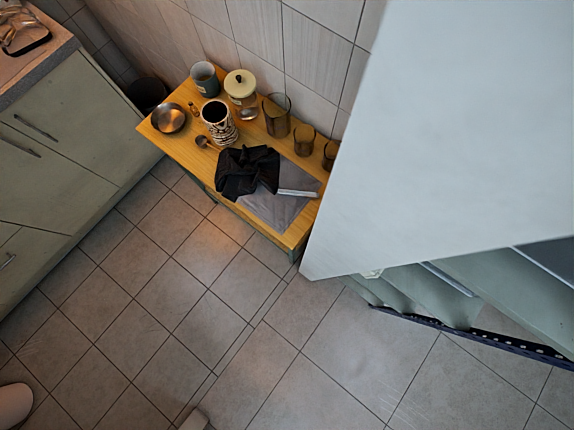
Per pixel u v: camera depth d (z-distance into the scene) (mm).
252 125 908
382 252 252
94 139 1270
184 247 1648
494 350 1477
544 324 401
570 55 57
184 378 1459
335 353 1483
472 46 68
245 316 1539
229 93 788
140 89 1618
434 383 1439
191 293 1576
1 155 1005
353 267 403
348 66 600
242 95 784
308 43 619
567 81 61
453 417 1397
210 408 1420
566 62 59
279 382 1448
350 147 142
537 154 80
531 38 59
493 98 75
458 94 80
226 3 689
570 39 55
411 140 109
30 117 1007
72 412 1423
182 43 1030
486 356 1470
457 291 740
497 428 1381
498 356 1469
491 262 426
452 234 146
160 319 1540
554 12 54
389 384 1440
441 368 1457
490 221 118
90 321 1542
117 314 1550
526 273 421
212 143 892
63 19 1343
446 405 1411
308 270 1029
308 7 542
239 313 1544
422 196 136
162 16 960
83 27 1430
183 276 1602
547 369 1450
